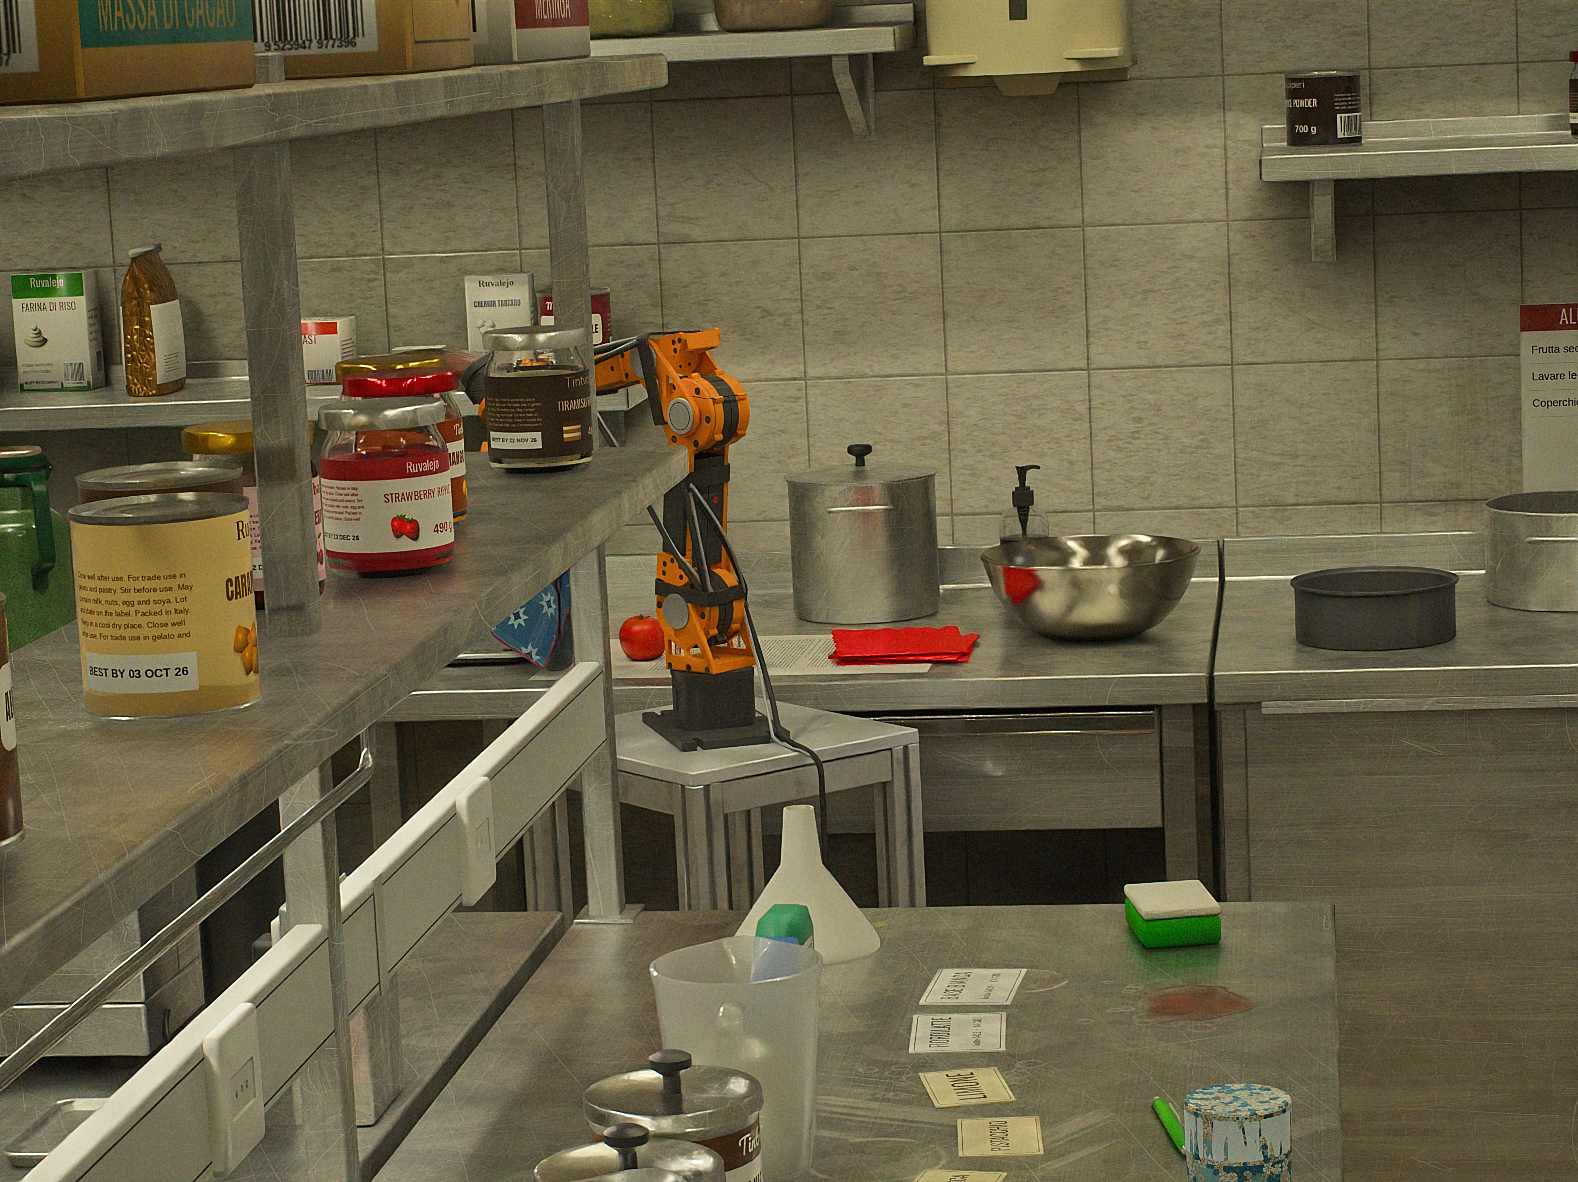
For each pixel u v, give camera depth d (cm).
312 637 234.3
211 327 531.8
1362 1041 453.9
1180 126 508.9
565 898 435.0
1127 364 515.0
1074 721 448.8
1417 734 447.0
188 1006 302.6
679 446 330.7
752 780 410.3
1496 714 445.3
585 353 328.6
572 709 318.9
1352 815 449.6
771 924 300.6
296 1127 276.5
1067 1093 275.7
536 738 303.9
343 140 524.9
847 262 518.0
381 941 251.5
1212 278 511.6
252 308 232.5
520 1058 292.3
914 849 424.9
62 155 166.5
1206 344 513.1
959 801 455.4
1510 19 500.7
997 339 516.9
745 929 320.9
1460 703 442.3
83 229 532.1
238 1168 267.0
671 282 521.8
